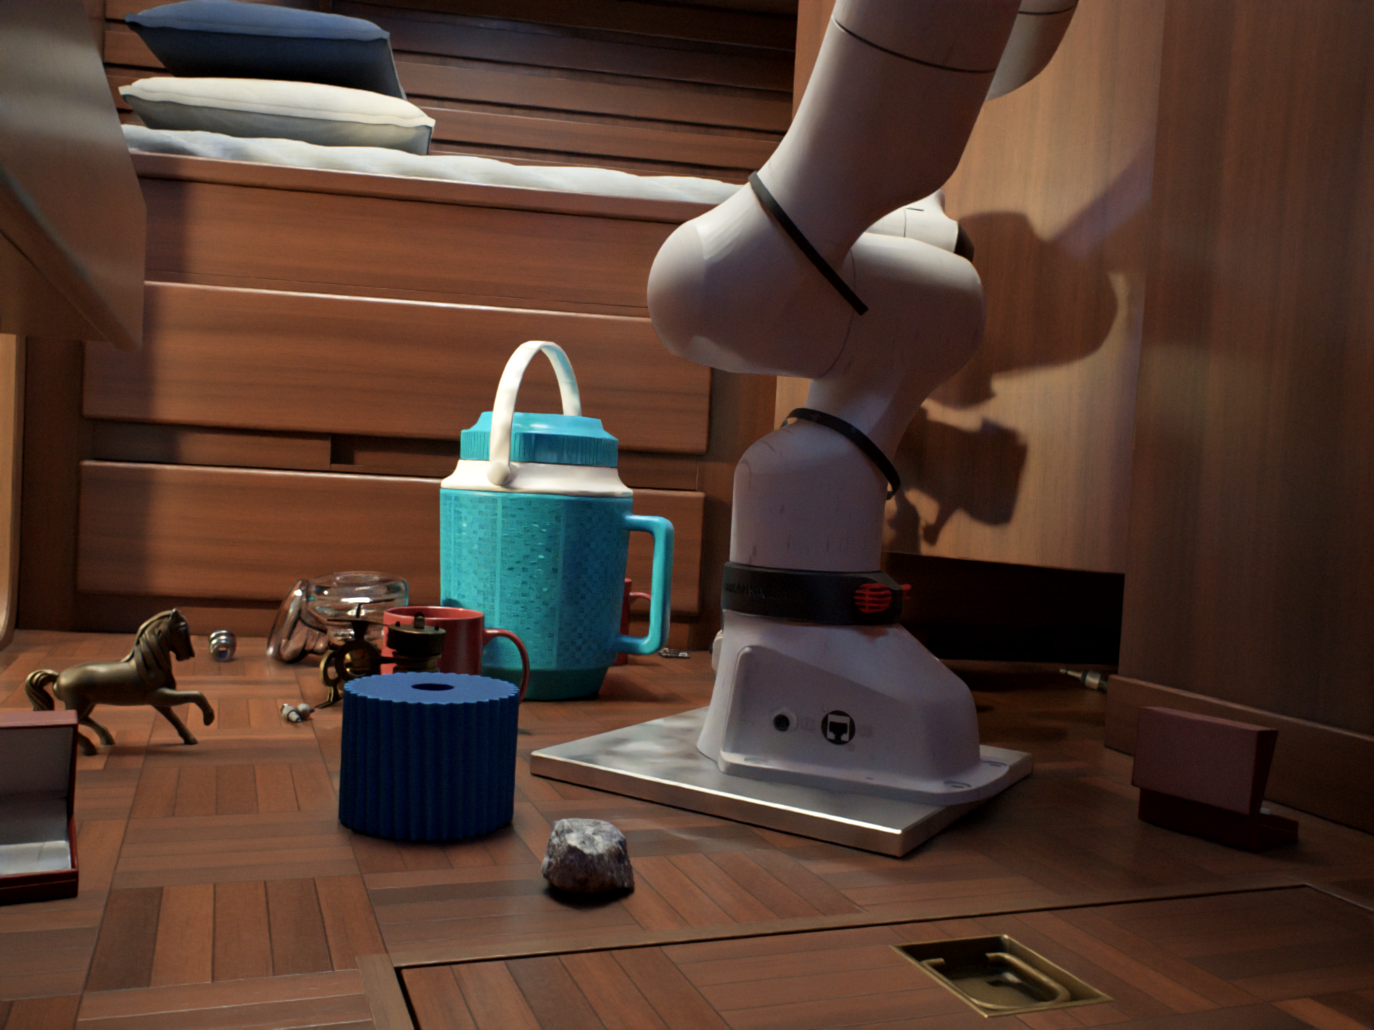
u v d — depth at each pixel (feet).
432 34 6.988
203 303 4.520
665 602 3.707
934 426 4.049
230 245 4.589
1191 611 3.168
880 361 2.724
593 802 2.550
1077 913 2.018
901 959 1.779
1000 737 3.471
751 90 7.323
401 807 2.224
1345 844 2.527
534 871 2.087
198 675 3.784
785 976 1.695
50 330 1.622
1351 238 2.758
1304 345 2.867
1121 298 3.537
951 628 5.182
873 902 2.020
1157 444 3.306
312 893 1.923
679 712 3.596
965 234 3.430
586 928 1.836
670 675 4.272
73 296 1.147
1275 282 2.953
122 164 1.350
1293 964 1.839
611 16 7.144
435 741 2.229
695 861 2.189
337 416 4.616
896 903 2.021
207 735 2.976
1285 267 2.927
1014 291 3.818
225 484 4.564
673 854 2.223
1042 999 1.784
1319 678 2.793
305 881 1.977
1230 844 2.480
